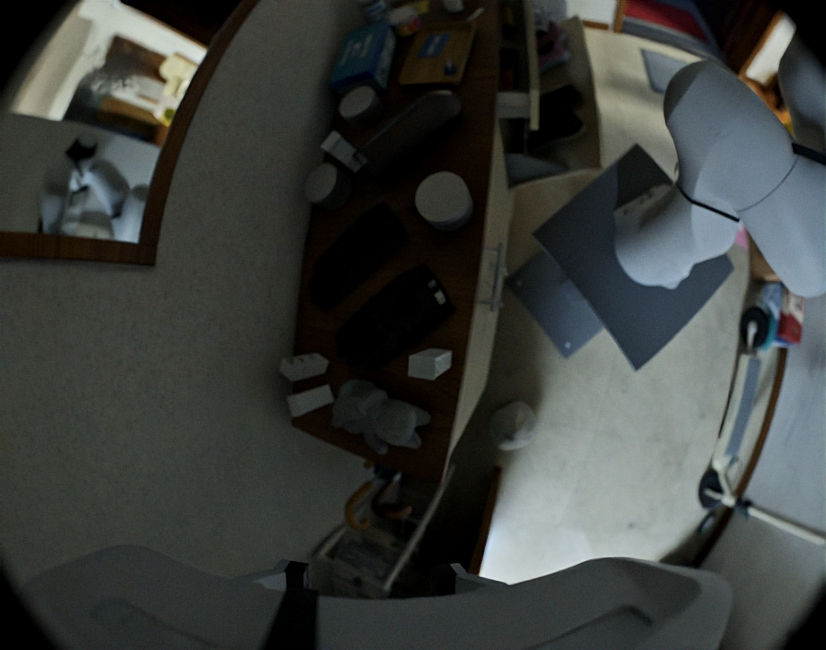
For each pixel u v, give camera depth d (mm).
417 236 443
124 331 233
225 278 383
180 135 227
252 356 463
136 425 251
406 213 447
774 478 495
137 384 255
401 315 449
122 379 233
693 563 818
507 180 810
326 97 468
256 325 463
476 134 396
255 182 389
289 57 339
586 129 576
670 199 233
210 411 381
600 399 1124
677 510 931
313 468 682
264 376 497
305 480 652
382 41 384
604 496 1108
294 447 602
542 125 675
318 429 539
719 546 683
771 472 534
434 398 445
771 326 578
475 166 401
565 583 63
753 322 699
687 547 866
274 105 363
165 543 261
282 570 85
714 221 183
